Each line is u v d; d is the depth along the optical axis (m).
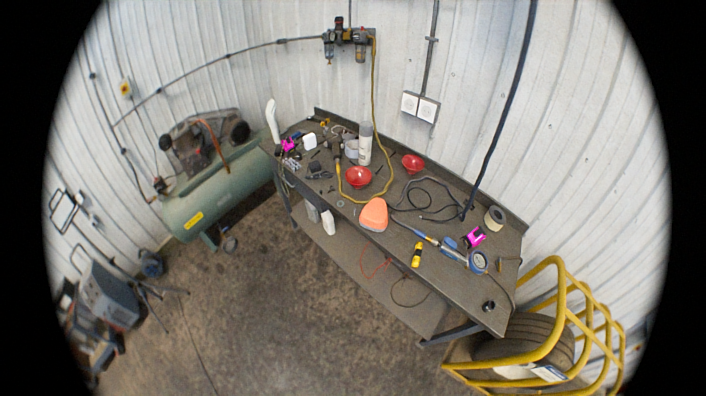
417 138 0.925
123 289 0.709
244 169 1.440
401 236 0.668
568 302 0.553
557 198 0.496
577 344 0.493
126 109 0.564
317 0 0.749
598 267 0.354
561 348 0.373
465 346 1.059
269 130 1.614
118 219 0.758
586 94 0.228
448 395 0.843
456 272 0.574
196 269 1.354
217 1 0.725
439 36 0.547
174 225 1.033
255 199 1.956
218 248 1.530
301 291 1.360
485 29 0.405
